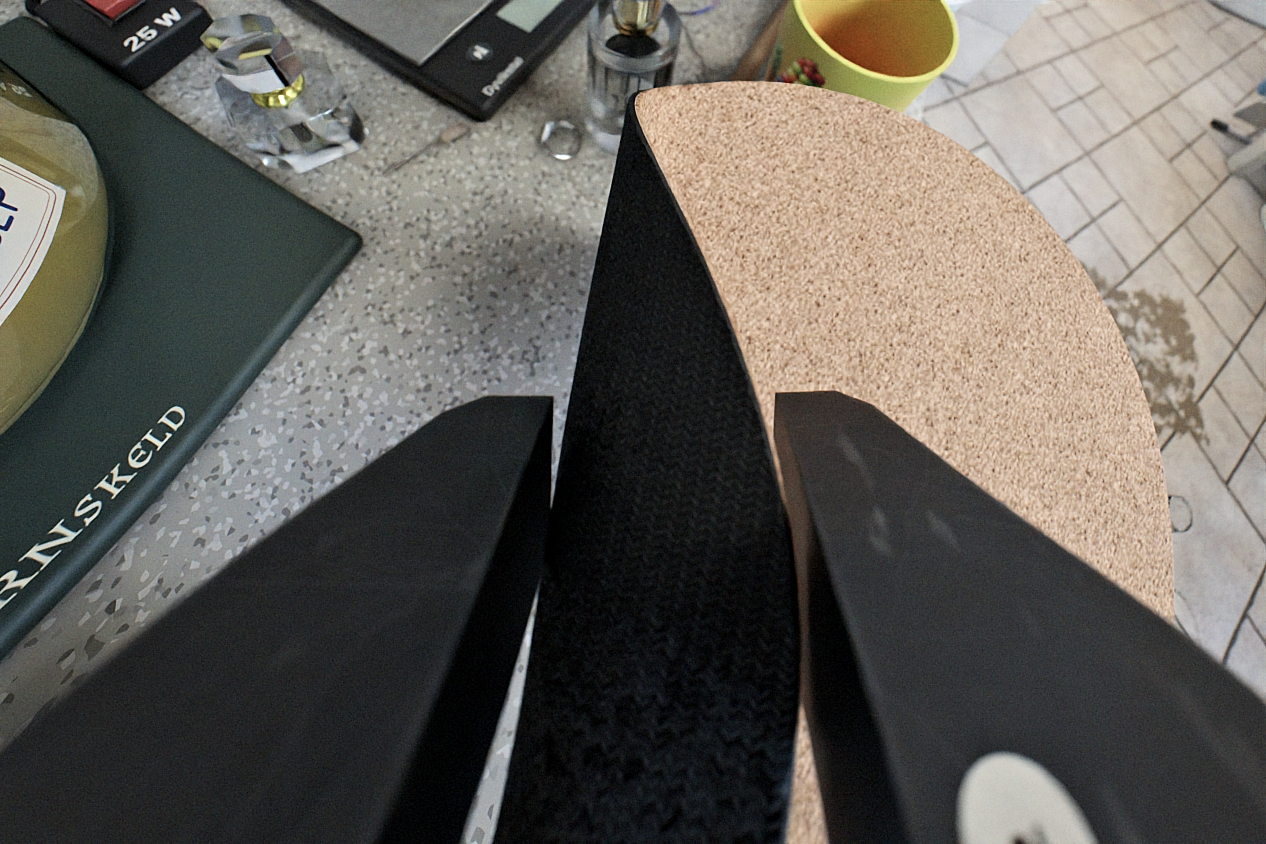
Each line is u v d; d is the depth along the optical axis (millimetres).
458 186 251
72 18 216
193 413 153
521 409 69
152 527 138
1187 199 1478
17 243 119
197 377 160
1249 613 772
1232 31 2270
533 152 274
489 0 304
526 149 274
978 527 52
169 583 132
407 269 219
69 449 137
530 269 236
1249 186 1591
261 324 178
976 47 1448
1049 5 1966
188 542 138
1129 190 1442
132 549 134
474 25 294
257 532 145
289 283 191
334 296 203
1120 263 1265
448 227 237
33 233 123
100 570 130
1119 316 1162
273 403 171
